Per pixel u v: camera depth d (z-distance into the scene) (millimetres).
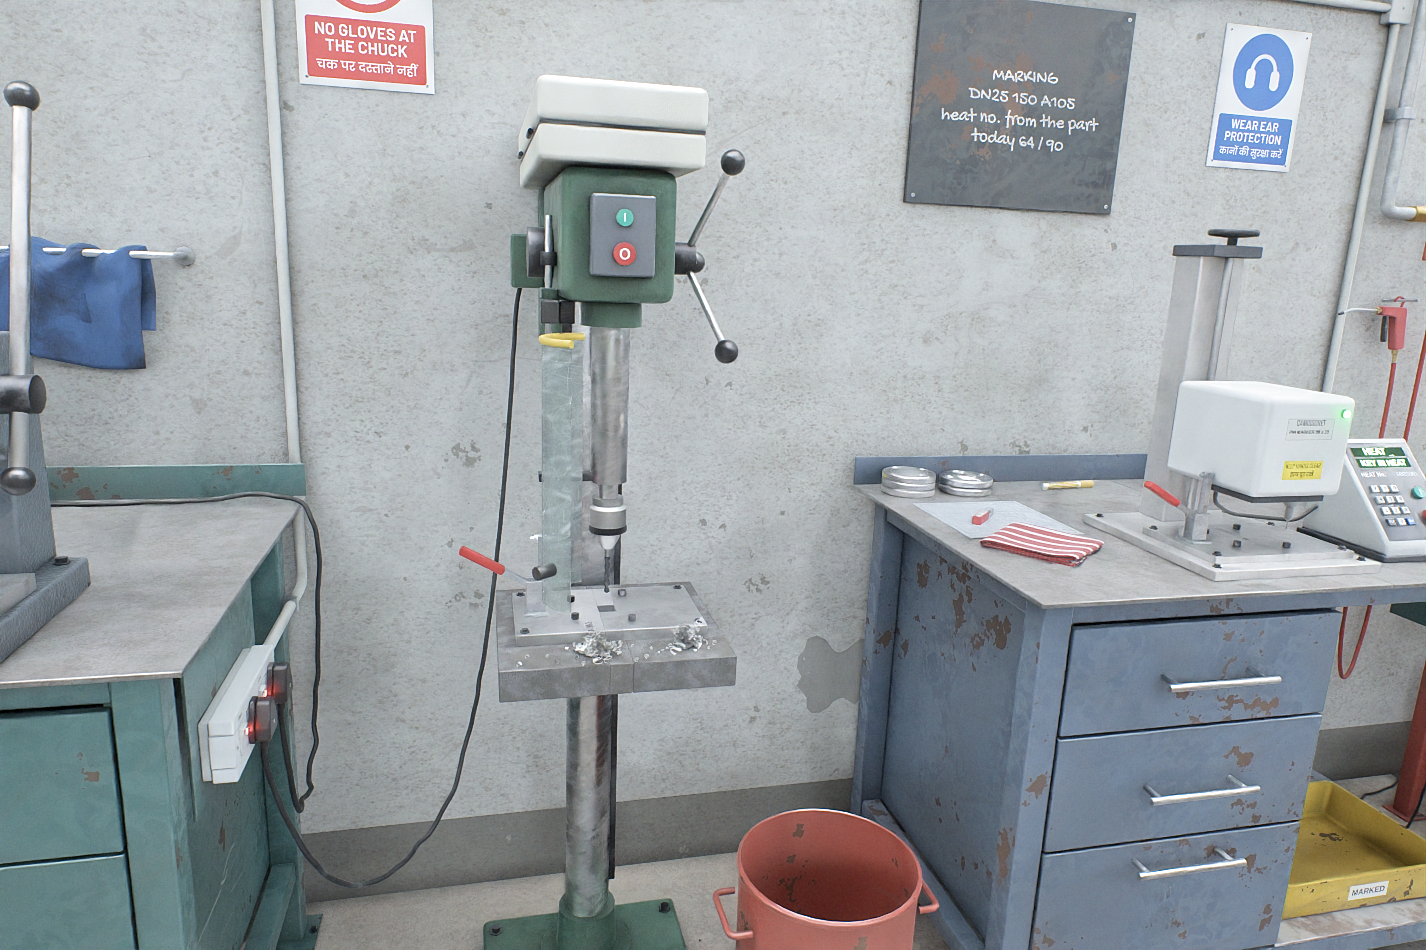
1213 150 2024
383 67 1602
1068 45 1881
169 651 1032
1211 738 1485
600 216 1147
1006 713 1553
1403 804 2389
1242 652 1460
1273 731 1514
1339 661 2362
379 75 1603
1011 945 1486
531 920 1818
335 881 1411
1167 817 1500
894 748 1983
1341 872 1845
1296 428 1429
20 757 1010
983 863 1632
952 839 1741
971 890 1675
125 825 1058
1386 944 1713
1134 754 1454
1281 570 1447
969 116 1865
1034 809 1435
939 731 1785
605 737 1628
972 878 1670
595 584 1551
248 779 1609
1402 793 2391
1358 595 1504
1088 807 1455
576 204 1168
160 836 1070
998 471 2025
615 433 1300
